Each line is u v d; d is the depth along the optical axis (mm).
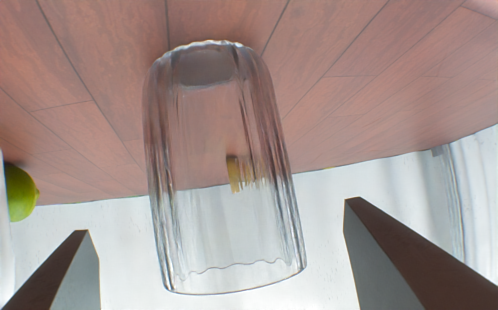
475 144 699
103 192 521
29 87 129
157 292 622
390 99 263
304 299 658
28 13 81
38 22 88
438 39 152
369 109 286
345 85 214
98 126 206
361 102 260
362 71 192
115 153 284
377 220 75
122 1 94
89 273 76
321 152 489
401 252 61
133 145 270
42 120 171
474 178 695
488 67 203
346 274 705
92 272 78
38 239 569
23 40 93
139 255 633
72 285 64
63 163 283
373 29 139
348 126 343
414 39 152
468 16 124
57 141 216
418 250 60
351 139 425
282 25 129
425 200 765
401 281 54
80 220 623
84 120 190
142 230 651
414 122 386
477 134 673
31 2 76
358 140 443
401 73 203
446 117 392
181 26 118
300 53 158
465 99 304
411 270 55
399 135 469
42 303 52
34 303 51
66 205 616
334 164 690
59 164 283
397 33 144
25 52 101
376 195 745
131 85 159
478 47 163
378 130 396
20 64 108
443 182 814
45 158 253
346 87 218
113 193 552
